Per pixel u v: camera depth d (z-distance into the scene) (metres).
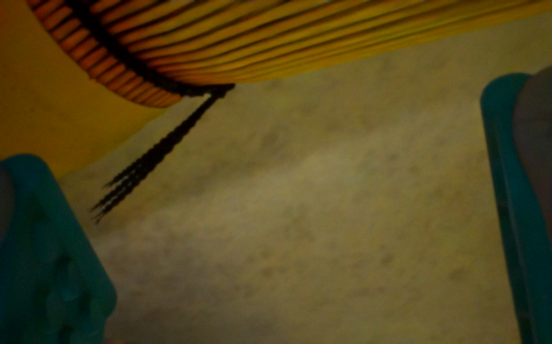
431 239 0.200
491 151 0.076
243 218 0.182
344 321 0.209
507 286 0.216
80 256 0.084
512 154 0.070
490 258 0.208
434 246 0.201
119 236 0.177
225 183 0.176
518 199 0.068
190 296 0.192
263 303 0.199
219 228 0.182
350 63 0.166
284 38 0.101
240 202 0.180
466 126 0.182
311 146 0.176
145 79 0.109
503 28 0.170
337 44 0.102
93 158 0.121
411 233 0.197
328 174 0.181
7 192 0.078
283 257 0.192
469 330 0.223
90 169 0.166
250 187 0.178
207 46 0.112
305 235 0.189
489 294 0.216
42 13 0.106
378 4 0.096
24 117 0.112
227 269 0.190
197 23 0.101
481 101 0.074
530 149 0.069
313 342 0.211
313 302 0.202
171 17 0.102
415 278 0.206
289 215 0.185
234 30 0.101
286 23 0.099
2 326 0.071
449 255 0.204
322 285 0.200
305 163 0.178
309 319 0.205
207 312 0.196
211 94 0.120
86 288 0.085
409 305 0.211
